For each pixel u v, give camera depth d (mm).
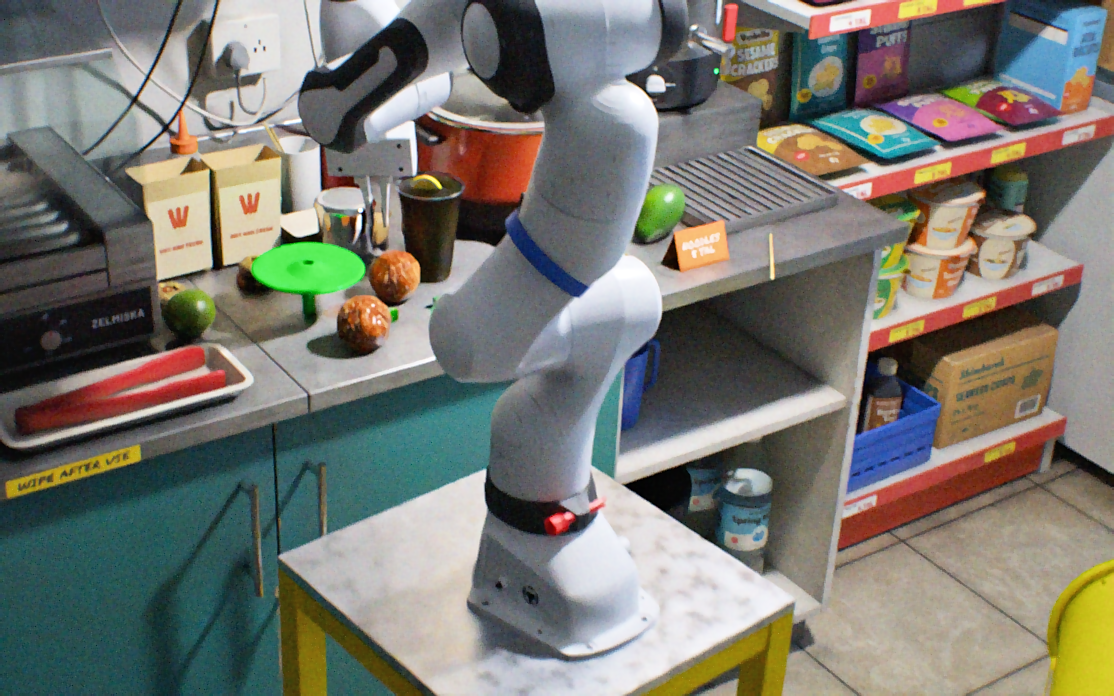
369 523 1992
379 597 1868
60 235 2085
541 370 1726
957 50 3379
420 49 1693
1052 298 3544
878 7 2806
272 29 2502
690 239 2441
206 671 2219
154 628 2139
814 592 3005
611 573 1810
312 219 2502
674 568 1939
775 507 3041
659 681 1778
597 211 1567
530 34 1486
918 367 3400
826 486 2904
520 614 1837
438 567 1922
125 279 2110
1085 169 3391
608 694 1742
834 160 2911
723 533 2954
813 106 3143
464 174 2443
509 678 1757
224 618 2197
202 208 2322
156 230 2293
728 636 1835
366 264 2416
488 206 2469
